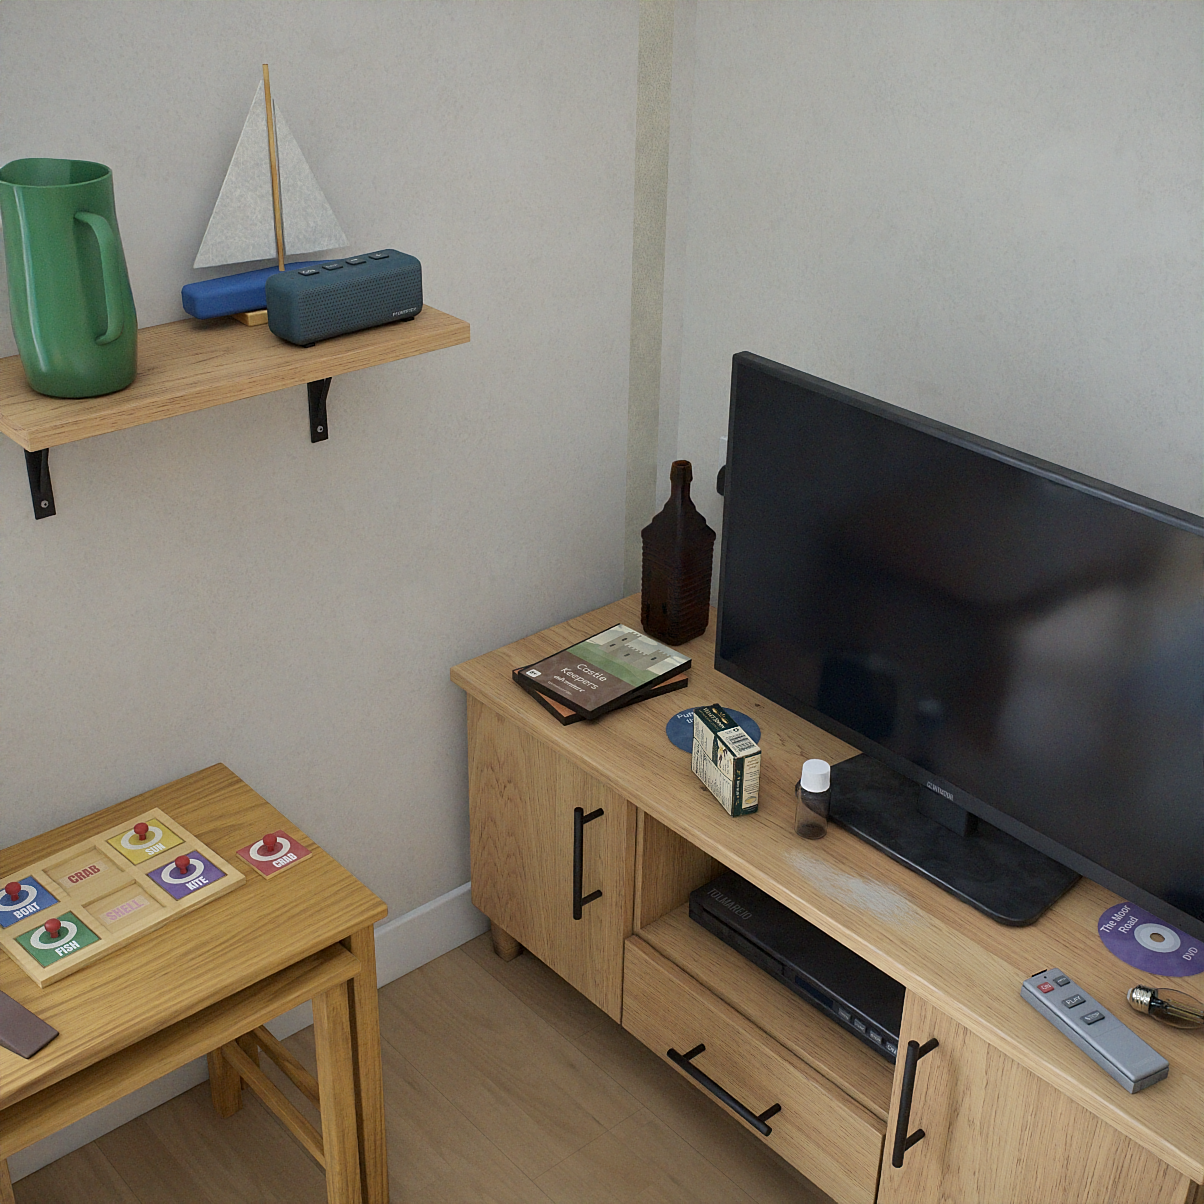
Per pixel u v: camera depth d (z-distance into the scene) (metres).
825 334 2.065
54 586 1.761
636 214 2.128
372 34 1.771
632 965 2.066
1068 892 1.762
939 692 1.772
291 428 1.890
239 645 1.956
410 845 2.287
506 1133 2.098
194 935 1.689
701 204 2.165
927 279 1.916
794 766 1.968
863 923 1.709
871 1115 1.807
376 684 2.129
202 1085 2.165
